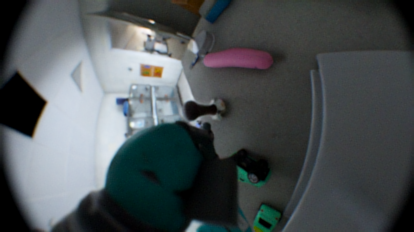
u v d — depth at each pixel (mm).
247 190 159
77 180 492
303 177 82
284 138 110
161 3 972
